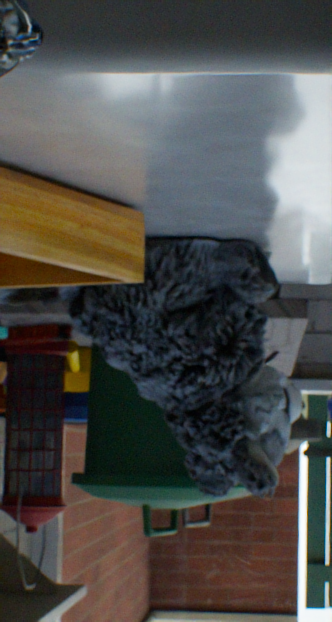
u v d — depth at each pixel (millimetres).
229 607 7183
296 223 1057
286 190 922
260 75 638
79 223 918
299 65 628
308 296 3260
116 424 1540
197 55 628
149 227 1091
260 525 7205
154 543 7237
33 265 1026
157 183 907
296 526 7192
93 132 762
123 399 1539
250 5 626
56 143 792
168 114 717
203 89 665
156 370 1147
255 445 1153
